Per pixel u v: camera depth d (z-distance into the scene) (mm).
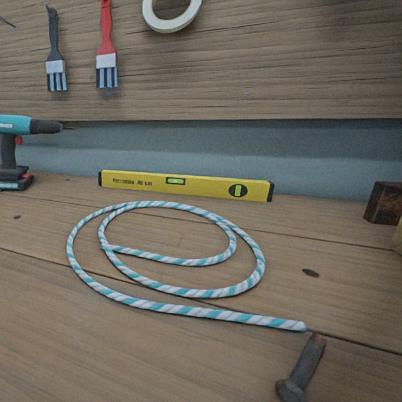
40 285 318
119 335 246
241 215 470
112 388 202
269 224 434
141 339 241
